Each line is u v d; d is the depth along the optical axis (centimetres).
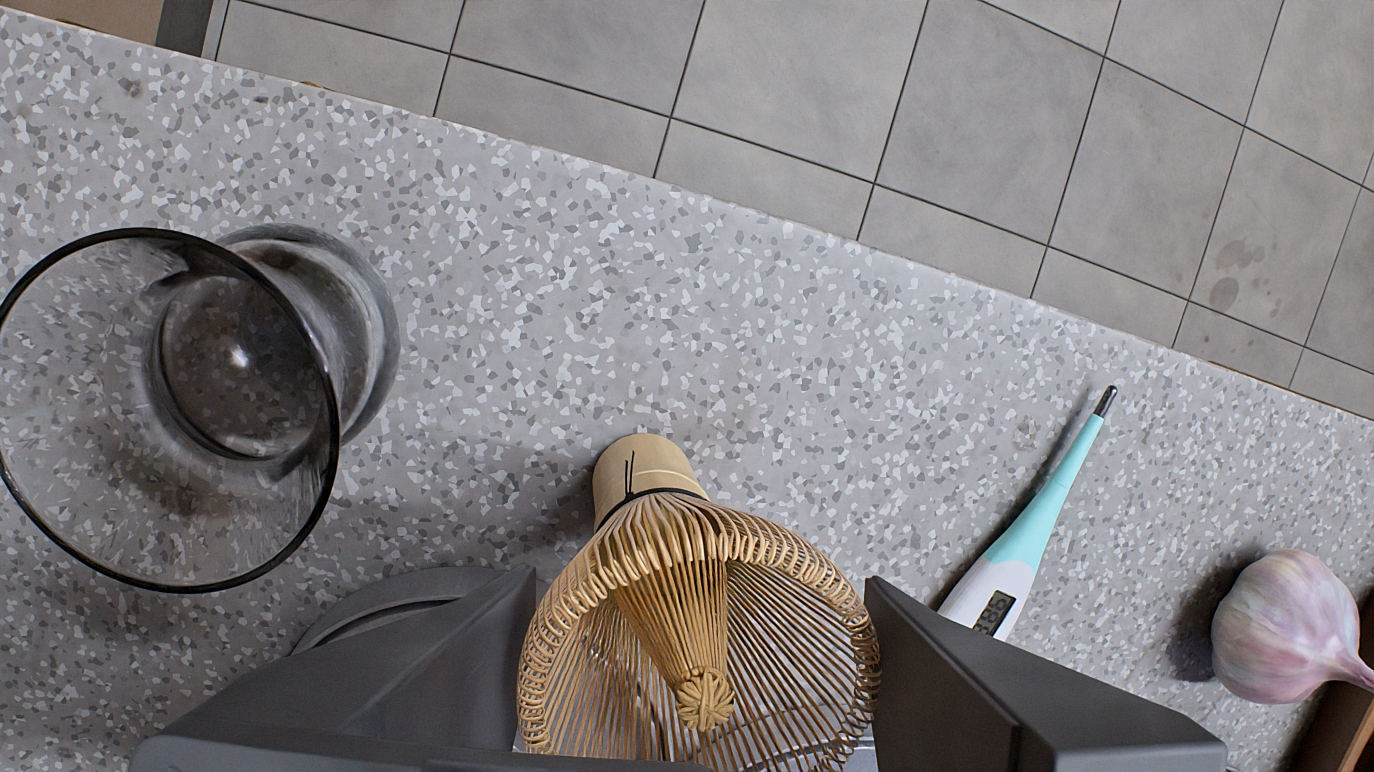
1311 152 123.3
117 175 19.5
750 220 22.4
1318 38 118.7
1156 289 124.4
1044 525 24.8
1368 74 121.6
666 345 22.9
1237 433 26.8
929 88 111.3
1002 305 24.2
